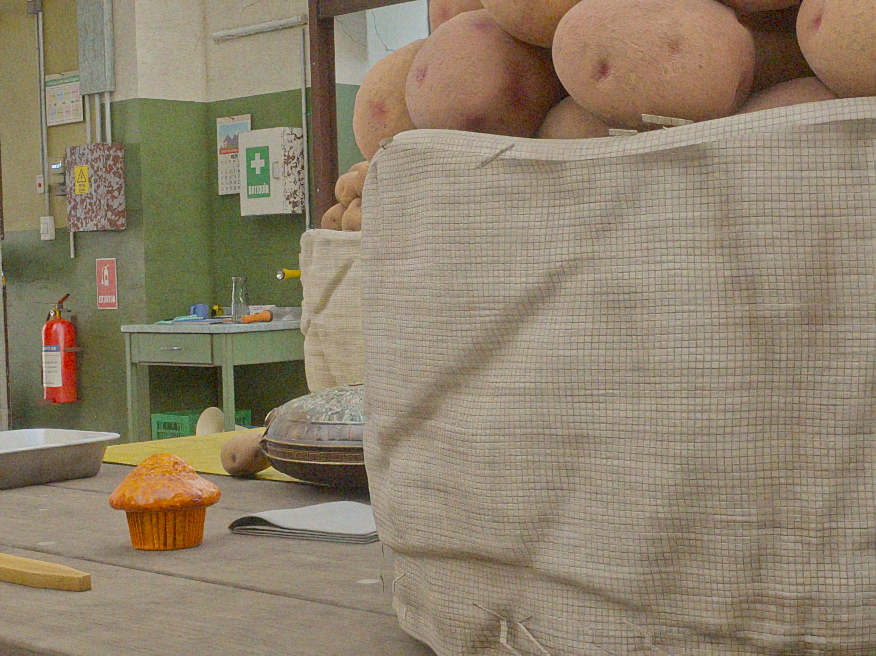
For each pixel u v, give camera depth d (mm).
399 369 726
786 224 603
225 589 997
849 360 606
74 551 1152
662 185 622
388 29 8495
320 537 1167
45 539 1210
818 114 605
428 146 698
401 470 734
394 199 732
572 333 640
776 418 616
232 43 7464
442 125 715
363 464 1335
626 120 646
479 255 670
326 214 1882
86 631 890
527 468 658
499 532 670
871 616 611
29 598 987
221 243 7589
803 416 615
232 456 1517
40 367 7987
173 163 7468
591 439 642
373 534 1154
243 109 7431
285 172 7059
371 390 766
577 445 646
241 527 1205
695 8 634
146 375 7380
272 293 7351
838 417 609
